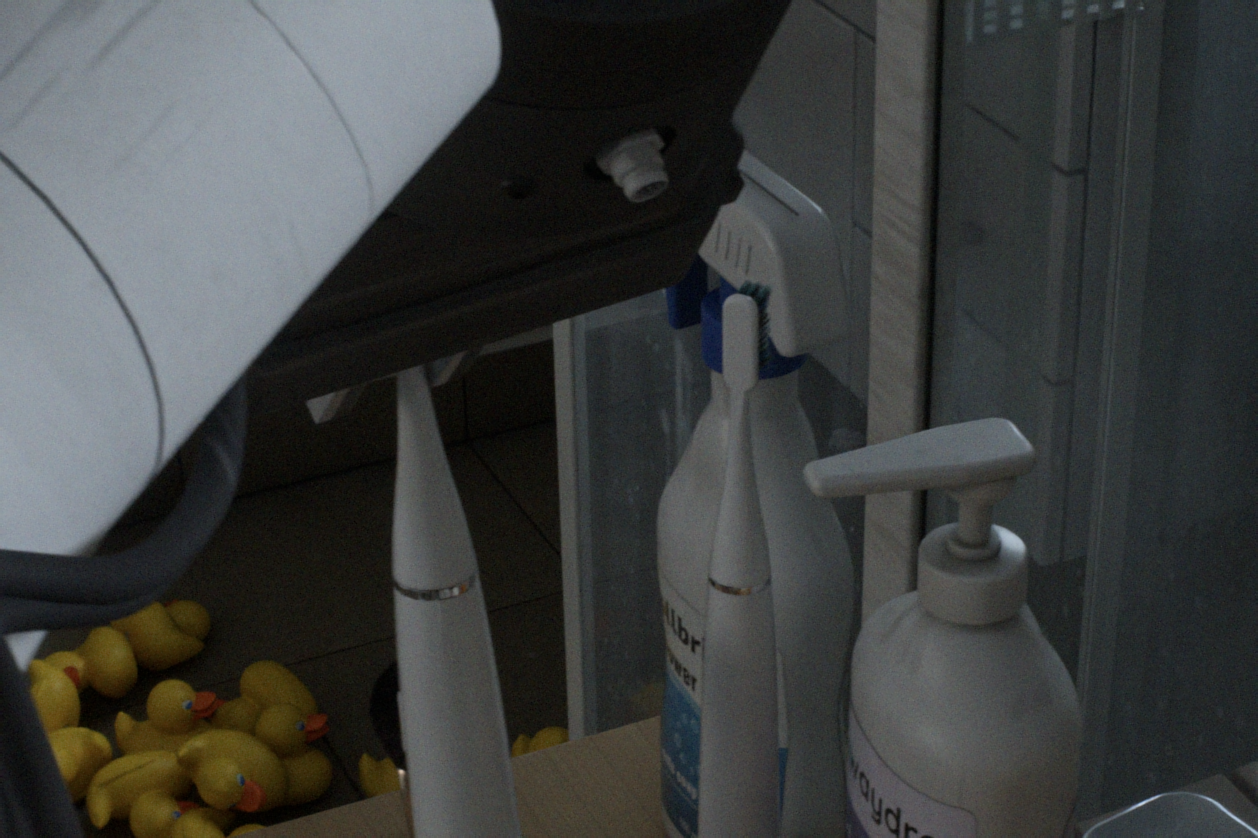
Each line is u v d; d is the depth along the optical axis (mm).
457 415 2802
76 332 277
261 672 2367
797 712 913
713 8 386
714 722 830
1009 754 758
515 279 499
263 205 290
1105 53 1826
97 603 273
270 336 308
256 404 496
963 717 762
